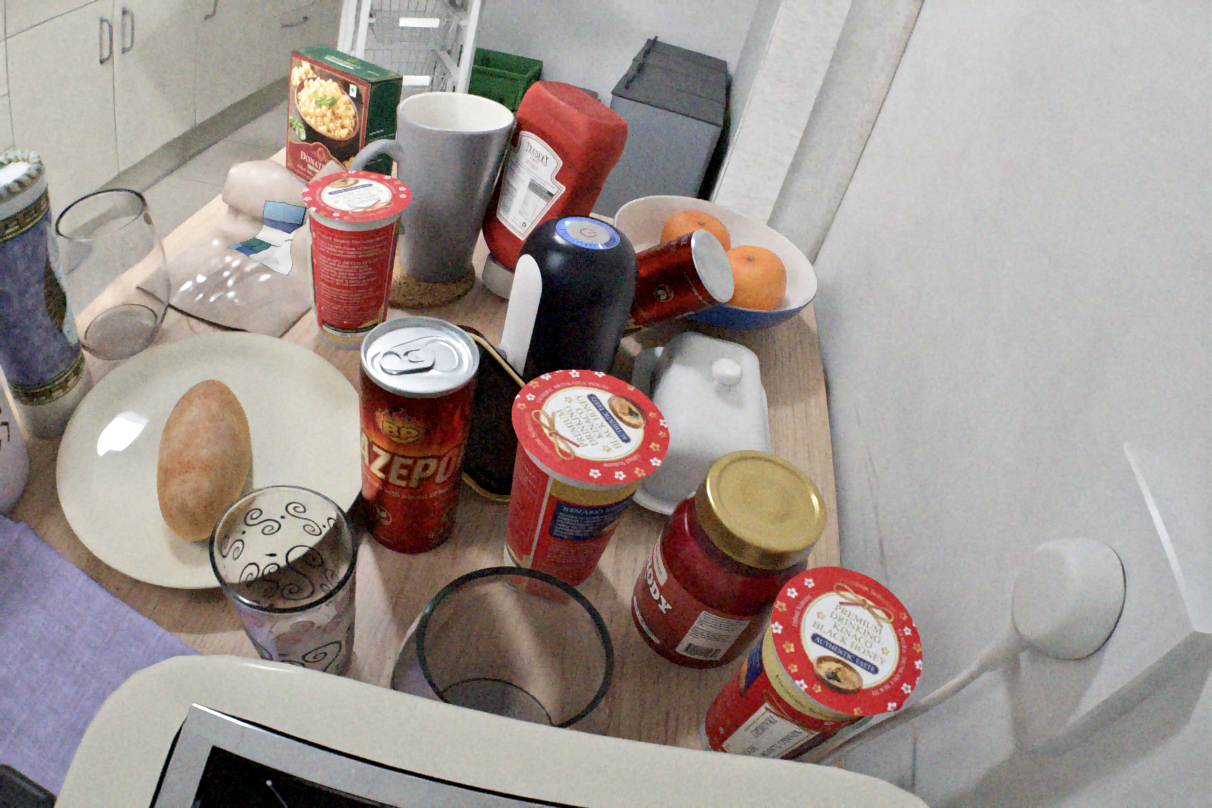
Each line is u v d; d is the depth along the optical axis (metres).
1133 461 0.187
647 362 0.519
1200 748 0.123
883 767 0.304
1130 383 0.216
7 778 0.100
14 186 0.243
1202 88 0.178
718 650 0.332
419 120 0.495
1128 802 0.142
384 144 0.455
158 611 0.292
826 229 0.728
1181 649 0.138
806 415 0.534
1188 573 0.150
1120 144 0.240
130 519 0.316
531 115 0.467
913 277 0.471
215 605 0.307
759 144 1.819
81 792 0.092
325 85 0.551
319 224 0.401
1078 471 0.238
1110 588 0.170
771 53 1.647
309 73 0.557
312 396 0.415
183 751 0.107
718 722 0.299
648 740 0.315
